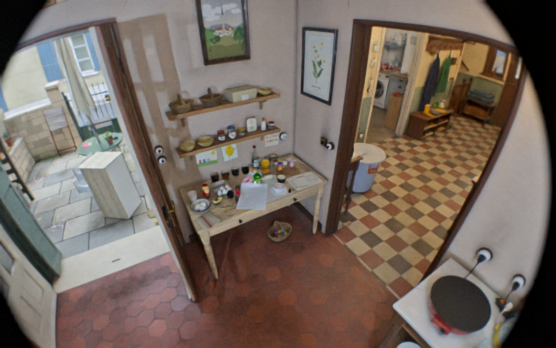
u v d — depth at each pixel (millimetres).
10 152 3665
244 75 2105
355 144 3382
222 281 2369
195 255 2632
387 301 2121
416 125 4519
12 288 1548
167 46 1707
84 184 3039
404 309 1228
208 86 2006
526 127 911
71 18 1325
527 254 1026
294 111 2556
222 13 1758
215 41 1844
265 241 2754
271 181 2370
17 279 1674
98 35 948
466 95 5501
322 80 2037
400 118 4629
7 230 1850
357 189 3347
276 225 2850
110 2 1394
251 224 2975
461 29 1026
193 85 1944
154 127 1963
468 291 1165
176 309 2143
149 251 2683
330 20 1740
